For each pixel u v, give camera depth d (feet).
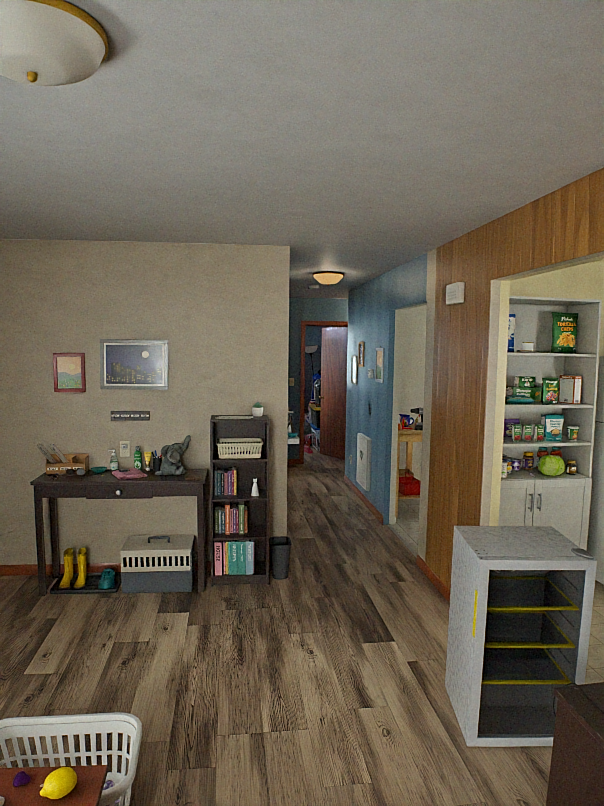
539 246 8.651
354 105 5.514
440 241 12.394
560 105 5.339
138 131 6.228
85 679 9.082
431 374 13.518
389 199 9.019
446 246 12.486
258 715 8.290
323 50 4.466
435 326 13.202
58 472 12.668
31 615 11.240
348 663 9.768
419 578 13.551
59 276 12.704
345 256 14.654
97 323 12.920
